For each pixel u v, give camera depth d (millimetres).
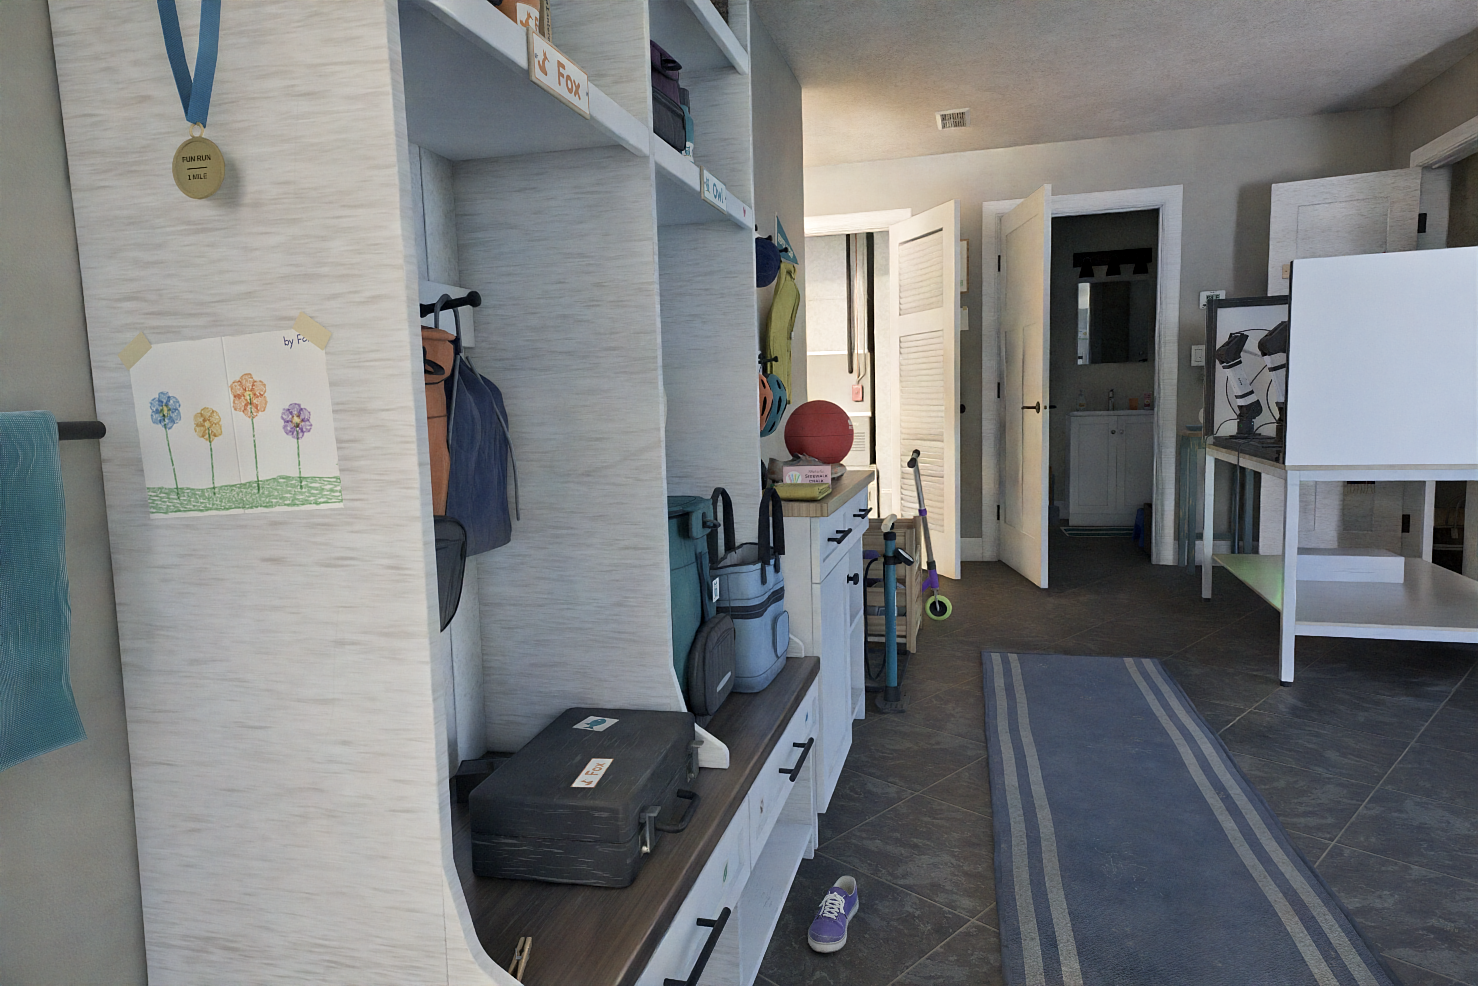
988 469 5618
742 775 1415
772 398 3077
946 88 4336
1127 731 2800
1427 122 4554
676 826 1194
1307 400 3066
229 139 817
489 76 1080
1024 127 5018
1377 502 4768
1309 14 3651
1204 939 1749
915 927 1811
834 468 2563
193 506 868
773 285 3691
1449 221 4912
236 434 848
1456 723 2829
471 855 1192
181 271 845
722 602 1787
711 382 2023
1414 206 4582
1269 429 4350
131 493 886
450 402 1277
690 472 2058
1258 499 5274
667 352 2041
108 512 895
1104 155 5287
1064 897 1898
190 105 784
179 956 931
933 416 5252
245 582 864
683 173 1514
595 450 1436
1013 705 3048
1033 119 4878
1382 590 3592
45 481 760
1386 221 4641
